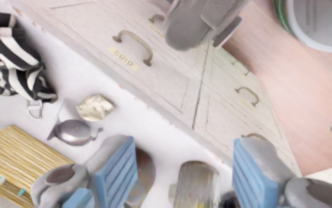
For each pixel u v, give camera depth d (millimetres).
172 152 337
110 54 350
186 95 414
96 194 54
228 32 270
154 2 757
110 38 386
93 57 291
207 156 315
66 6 366
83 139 325
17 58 239
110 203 56
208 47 806
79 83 306
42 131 440
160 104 341
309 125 1173
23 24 270
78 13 376
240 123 494
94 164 56
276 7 787
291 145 1300
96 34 365
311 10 652
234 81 705
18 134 452
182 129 307
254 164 52
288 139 1280
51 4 342
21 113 421
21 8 268
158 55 467
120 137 74
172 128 302
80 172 52
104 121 345
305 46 934
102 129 354
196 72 541
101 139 383
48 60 297
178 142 317
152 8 689
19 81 282
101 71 282
